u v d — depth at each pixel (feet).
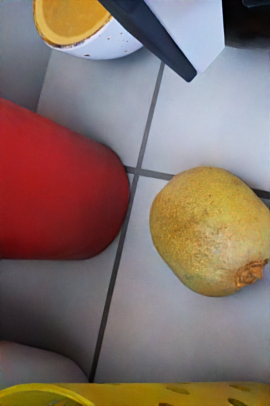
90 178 1.111
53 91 1.355
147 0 0.219
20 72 1.449
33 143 1.013
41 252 1.093
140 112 1.226
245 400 0.857
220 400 0.819
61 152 1.065
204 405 0.780
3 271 1.332
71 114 1.316
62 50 1.148
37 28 1.187
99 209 1.131
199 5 0.260
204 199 0.963
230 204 0.954
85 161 1.113
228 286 0.963
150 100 1.219
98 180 1.128
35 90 1.486
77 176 1.084
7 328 1.298
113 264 1.191
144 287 1.148
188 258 0.952
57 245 1.099
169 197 0.983
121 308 1.164
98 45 1.129
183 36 0.270
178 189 0.981
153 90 1.220
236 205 0.955
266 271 1.037
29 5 1.444
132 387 0.764
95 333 1.183
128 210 1.197
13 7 1.413
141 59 1.250
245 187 0.989
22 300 1.290
